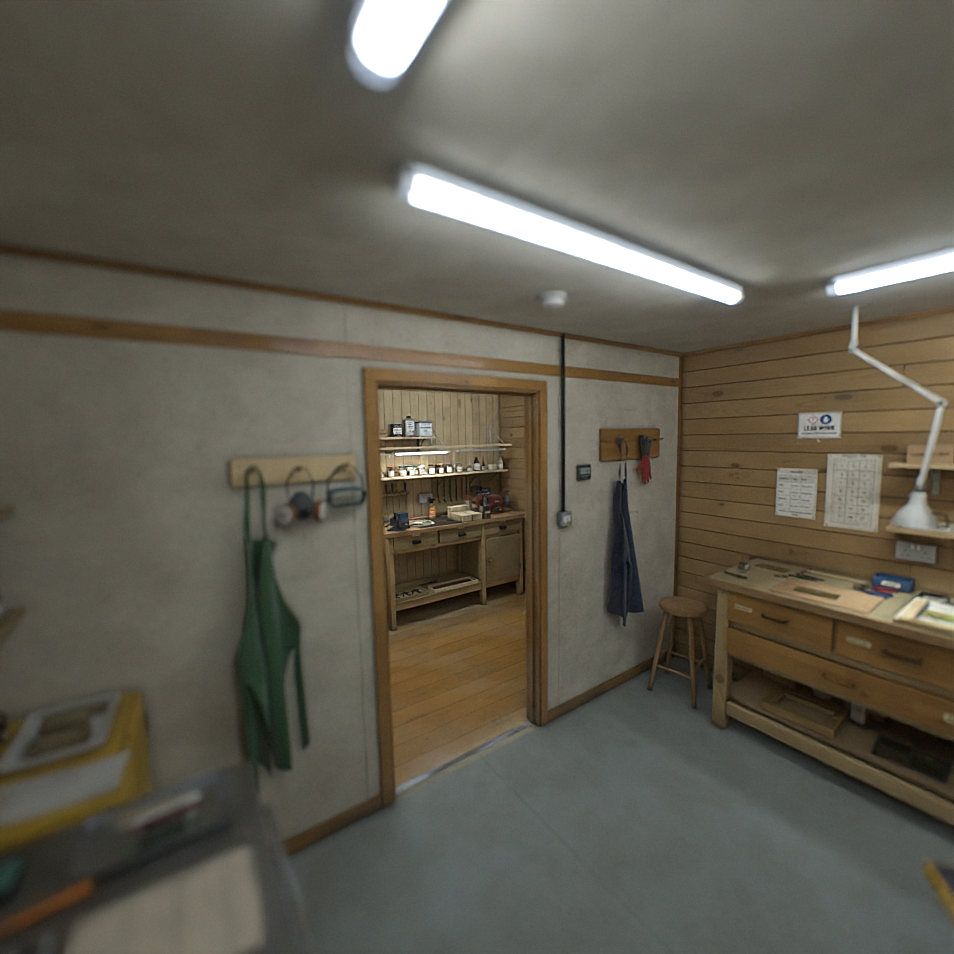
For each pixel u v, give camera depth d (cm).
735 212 111.6
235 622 160.5
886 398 221.6
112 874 80.2
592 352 258.9
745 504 283.4
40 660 130.4
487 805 199.8
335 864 172.4
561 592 257.8
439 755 232.6
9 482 124.1
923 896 152.6
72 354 130.1
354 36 59.4
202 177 92.1
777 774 212.9
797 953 137.4
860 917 147.0
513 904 156.0
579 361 253.2
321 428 173.5
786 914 149.3
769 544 272.9
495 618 409.1
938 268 138.5
